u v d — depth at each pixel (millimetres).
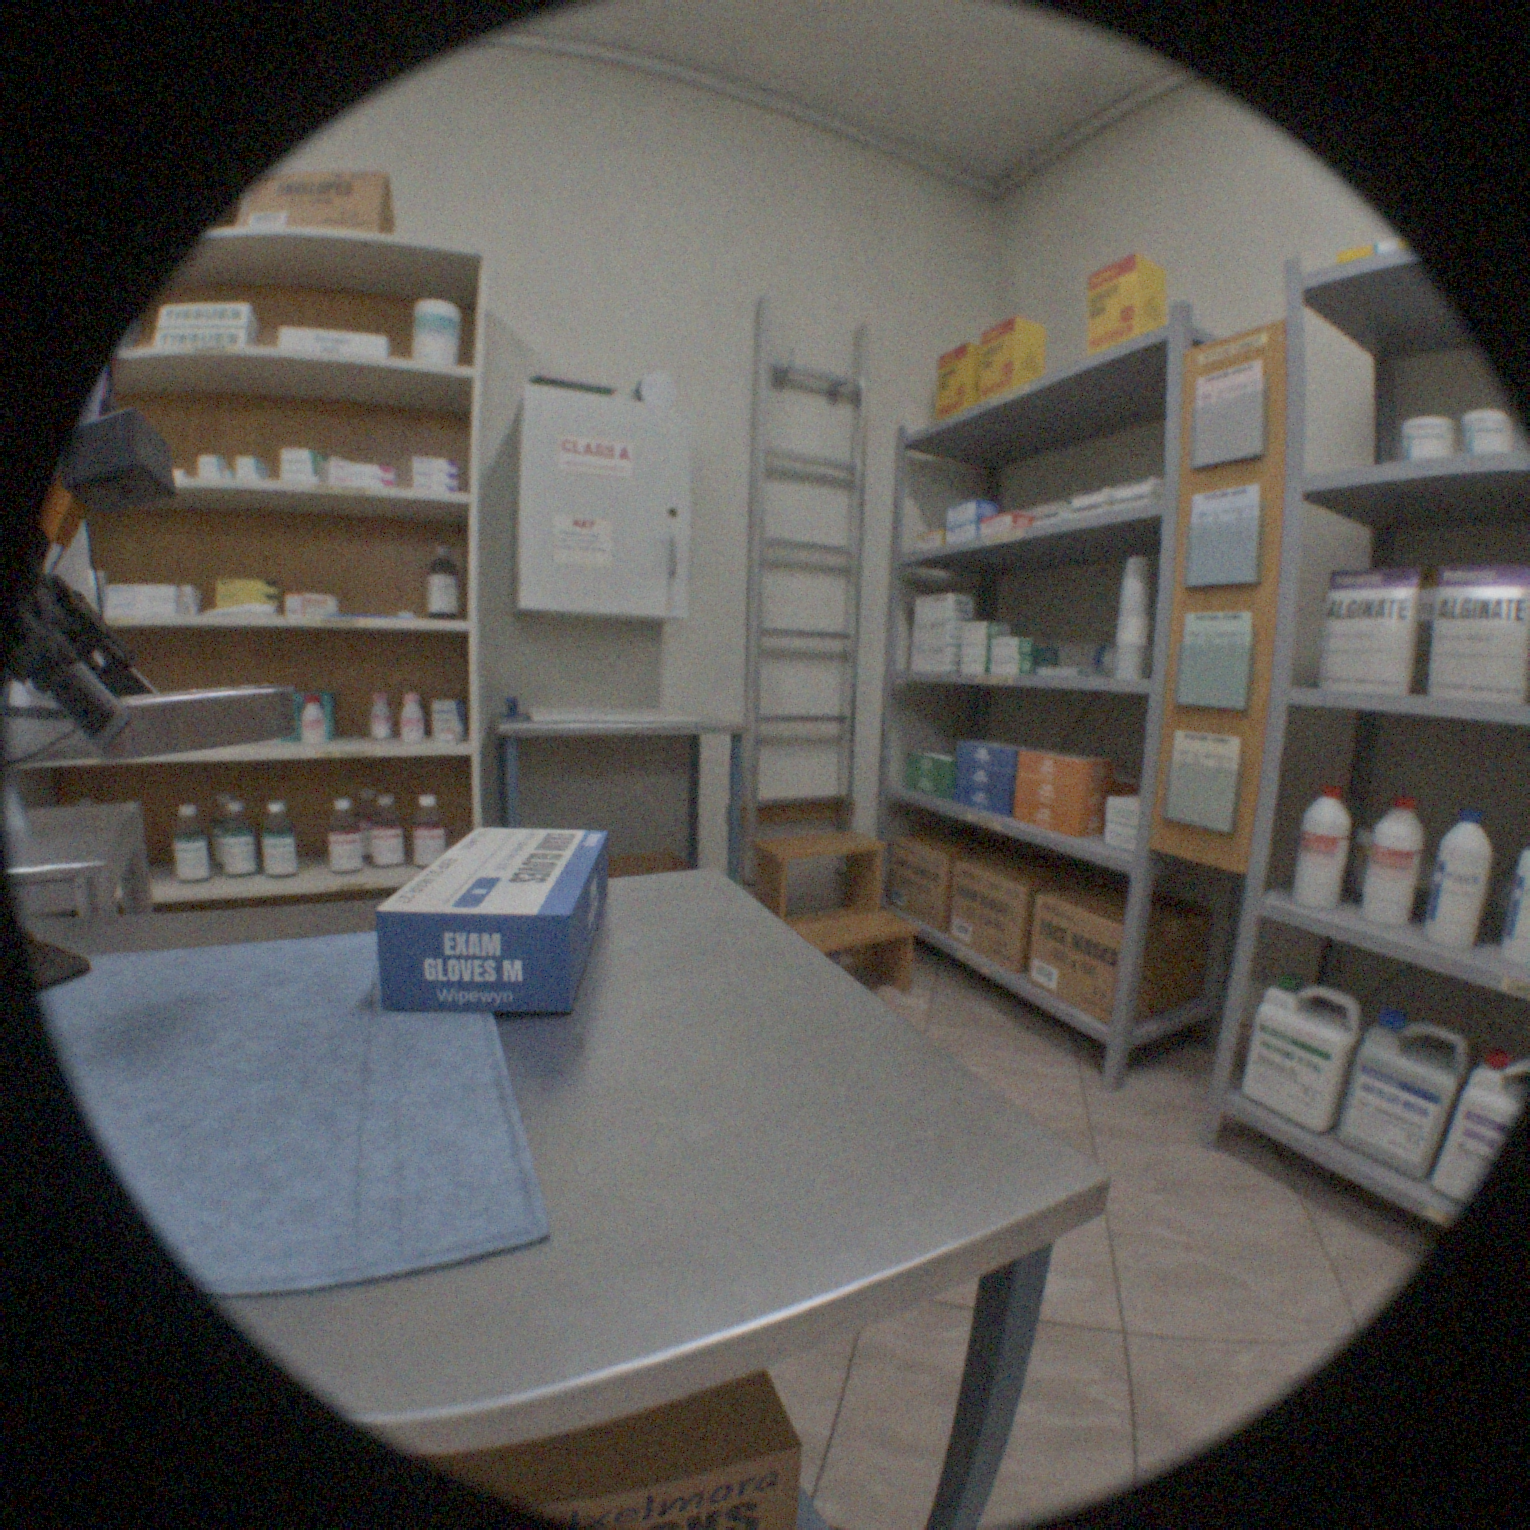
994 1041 1862
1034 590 2425
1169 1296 1014
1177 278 1827
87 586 686
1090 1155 1388
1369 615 1149
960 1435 345
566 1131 330
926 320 2388
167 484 322
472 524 1578
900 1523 664
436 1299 225
